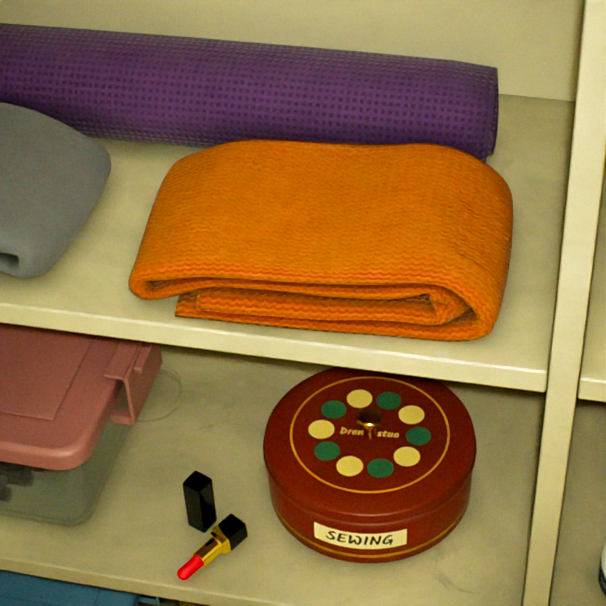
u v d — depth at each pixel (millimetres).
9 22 1414
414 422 1402
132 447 1496
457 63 1237
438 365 1094
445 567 1369
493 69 1233
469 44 1320
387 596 1346
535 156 1271
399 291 1084
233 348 1130
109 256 1192
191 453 1488
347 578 1364
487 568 1366
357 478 1353
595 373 1073
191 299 1132
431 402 1422
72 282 1170
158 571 1377
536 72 1324
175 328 1129
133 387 1391
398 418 1408
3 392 1367
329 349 1108
